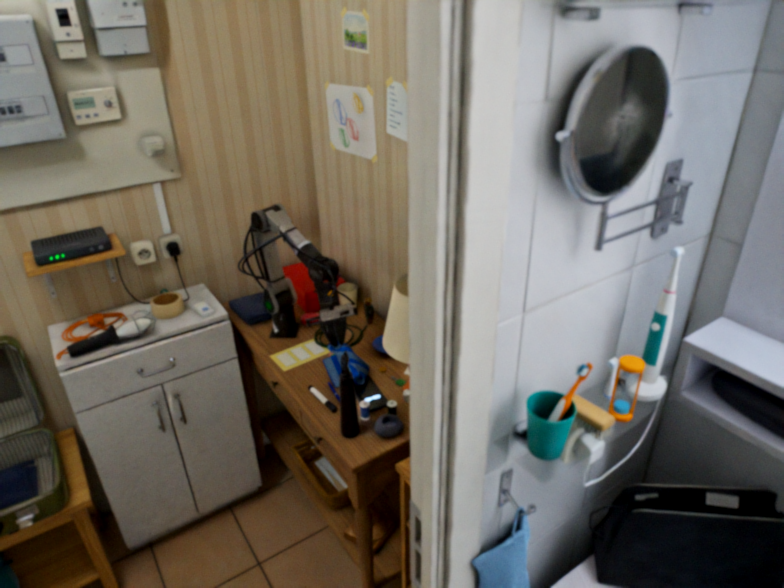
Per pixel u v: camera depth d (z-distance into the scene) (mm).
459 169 537
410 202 604
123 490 1810
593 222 702
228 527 2082
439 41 474
